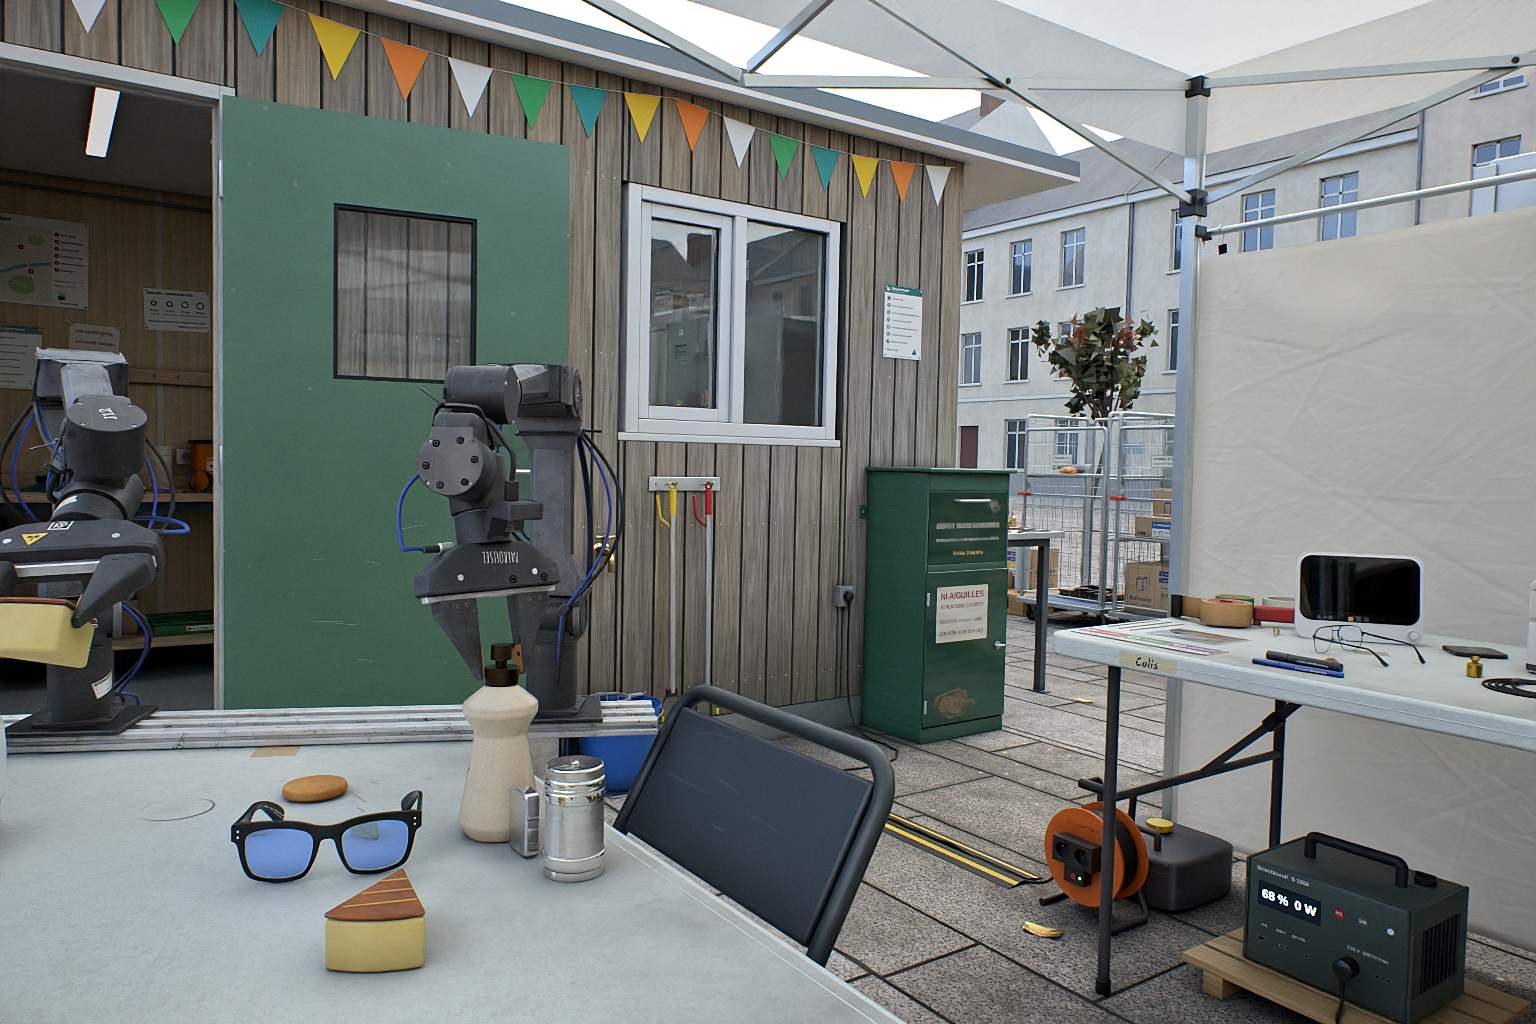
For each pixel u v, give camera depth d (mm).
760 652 4036
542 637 1321
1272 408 2721
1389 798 2482
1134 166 2668
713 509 3888
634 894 837
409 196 3060
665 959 730
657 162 3678
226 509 2900
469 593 957
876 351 4296
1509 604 2269
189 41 2845
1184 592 2874
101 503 878
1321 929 2065
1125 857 2466
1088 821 2507
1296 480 2674
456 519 970
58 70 2698
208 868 871
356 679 3065
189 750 1211
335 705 3044
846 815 1048
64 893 817
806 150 4044
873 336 4286
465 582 943
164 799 1040
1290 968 2117
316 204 2957
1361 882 2064
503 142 3165
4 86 3817
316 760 1182
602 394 3601
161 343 5345
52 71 2706
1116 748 2139
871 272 4260
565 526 1311
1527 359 2244
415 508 3111
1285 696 1788
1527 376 2244
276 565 2960
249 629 2939
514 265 3197
